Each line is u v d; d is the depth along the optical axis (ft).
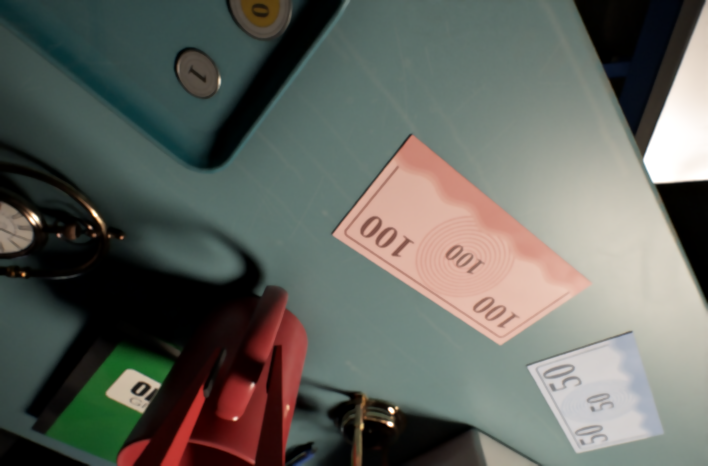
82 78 0.463
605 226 0.584
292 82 0.490
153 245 0.670
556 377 0.806
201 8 0.437
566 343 0.746
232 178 0.580
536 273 0.644
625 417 0.875
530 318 0.708
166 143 0.509
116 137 0.553
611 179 0.538
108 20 0.451
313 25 0.429
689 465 0.987
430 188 0.563
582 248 0.611
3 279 0.749
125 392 0.886
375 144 0.532
